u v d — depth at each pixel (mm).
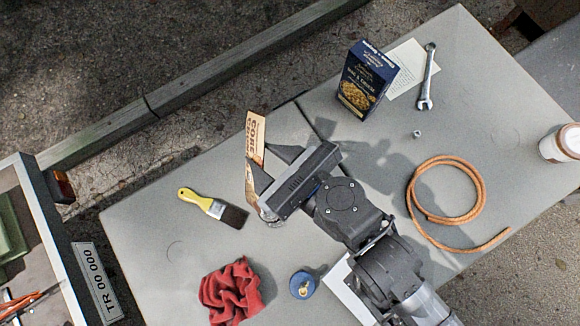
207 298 629
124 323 1336
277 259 675
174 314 651
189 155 1534
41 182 915
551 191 698
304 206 408
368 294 499
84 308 792
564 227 1390
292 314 645
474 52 799
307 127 756
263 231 692
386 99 770
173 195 720
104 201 1483
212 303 630
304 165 379
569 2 1288
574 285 1325
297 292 631
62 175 973
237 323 606
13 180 877
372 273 327
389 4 1741
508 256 1364
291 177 375
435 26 823
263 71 1645
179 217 706
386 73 557
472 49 801
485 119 749
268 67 1655
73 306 781
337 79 789
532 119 745
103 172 1523
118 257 687
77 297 792
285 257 676
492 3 1723
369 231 325
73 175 1523
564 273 1339
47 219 851
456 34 815
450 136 739
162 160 1531
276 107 822
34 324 773
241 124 1570
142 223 705
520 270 1347
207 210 694
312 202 398
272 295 656
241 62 1561
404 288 322
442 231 681
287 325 639
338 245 679
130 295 1364
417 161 725
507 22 1582
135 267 679
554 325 1286
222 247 685
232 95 1613
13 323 770
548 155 696
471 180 709
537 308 1305
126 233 700
